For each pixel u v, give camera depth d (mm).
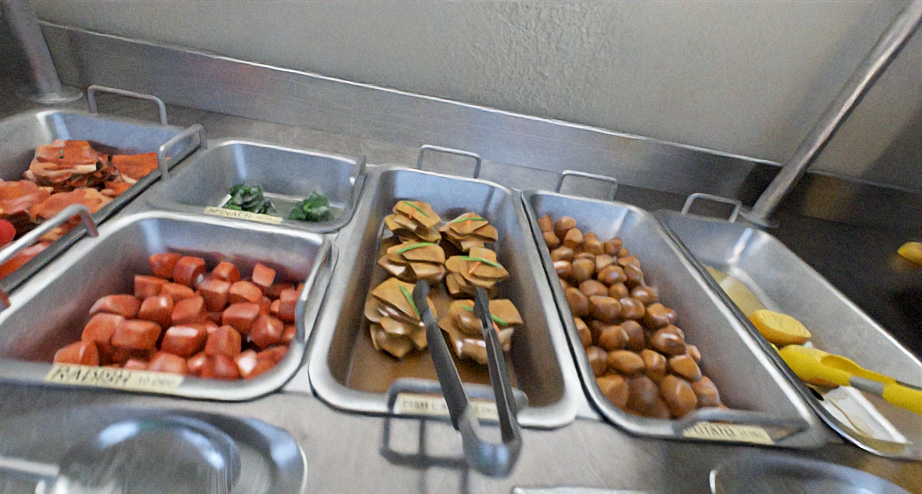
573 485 222
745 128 593
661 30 512
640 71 541
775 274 530
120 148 468
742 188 620
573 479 225
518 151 575
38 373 211
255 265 360
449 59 526
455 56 524
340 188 505
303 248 352
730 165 596
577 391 270
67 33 472
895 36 454
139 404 212
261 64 499
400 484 205
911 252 586
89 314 280
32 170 397
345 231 374
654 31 512
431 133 556
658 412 321
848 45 527
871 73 476
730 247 578
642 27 509
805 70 545
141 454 189
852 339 432
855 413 397
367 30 504
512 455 154
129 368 252
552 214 538
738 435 266
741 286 551
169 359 259
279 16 492
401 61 526
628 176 603
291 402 229
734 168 599
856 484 252
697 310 410
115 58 490
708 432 264
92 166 423
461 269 414
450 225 467
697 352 386
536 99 560
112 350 273
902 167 637
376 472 208
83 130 456
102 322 273
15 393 205
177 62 494
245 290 320
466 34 509
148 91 514
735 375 354
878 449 281
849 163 631
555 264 426
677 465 245
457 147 569
